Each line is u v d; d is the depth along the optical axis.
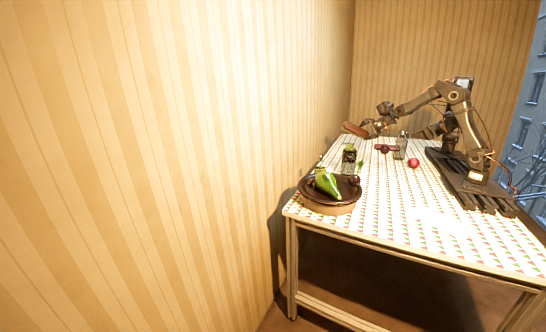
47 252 0.242
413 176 0.887
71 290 0.269
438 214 0.610
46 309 0.242
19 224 0.215
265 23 0.642
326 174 0.682
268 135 0.759
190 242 0.476
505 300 0.885
